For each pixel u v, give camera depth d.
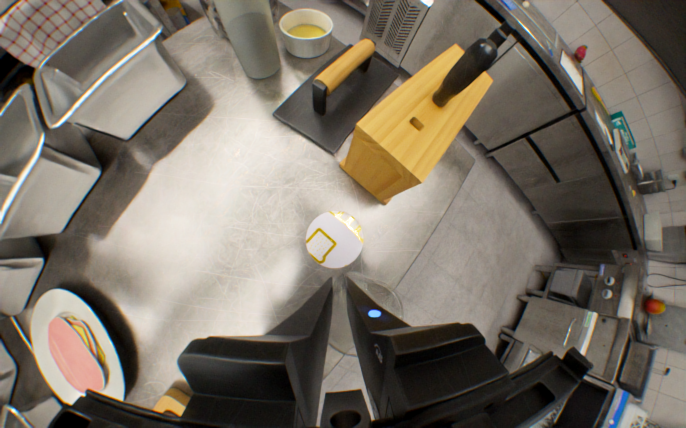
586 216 1.079
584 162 0.853
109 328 0.112
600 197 0.903
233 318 0.177
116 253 0.135
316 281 0.217
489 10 0.649
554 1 0.705
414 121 0.160
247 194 0.208
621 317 0.632
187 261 0.171
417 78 0.164
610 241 1.031
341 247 0.187
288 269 0.209
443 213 0.286
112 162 0.146
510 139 1.131
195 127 0.195
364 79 0.276
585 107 0.670
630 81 0.698
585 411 0.635
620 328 0.603
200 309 0.166
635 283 0.676
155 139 0.173
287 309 0.200
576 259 1.459
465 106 0.177
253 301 0.189
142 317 0.135
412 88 0.160
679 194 0.771
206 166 0.195
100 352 0.093
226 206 0.198
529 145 1.061
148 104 0.155
